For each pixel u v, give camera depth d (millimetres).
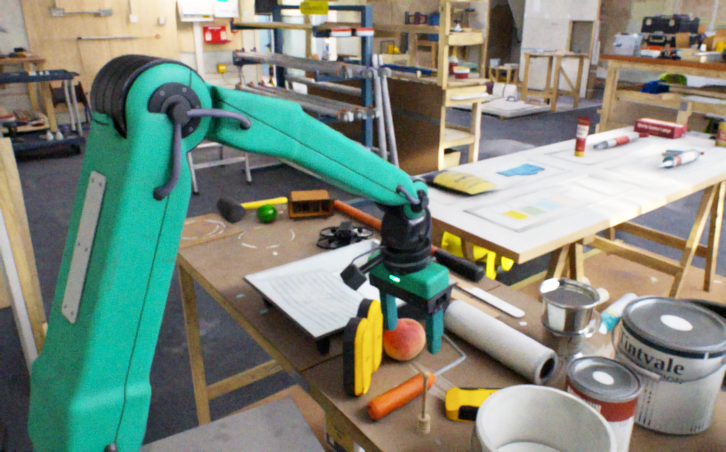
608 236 3303
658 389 847
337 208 1775
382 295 797
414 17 9386
